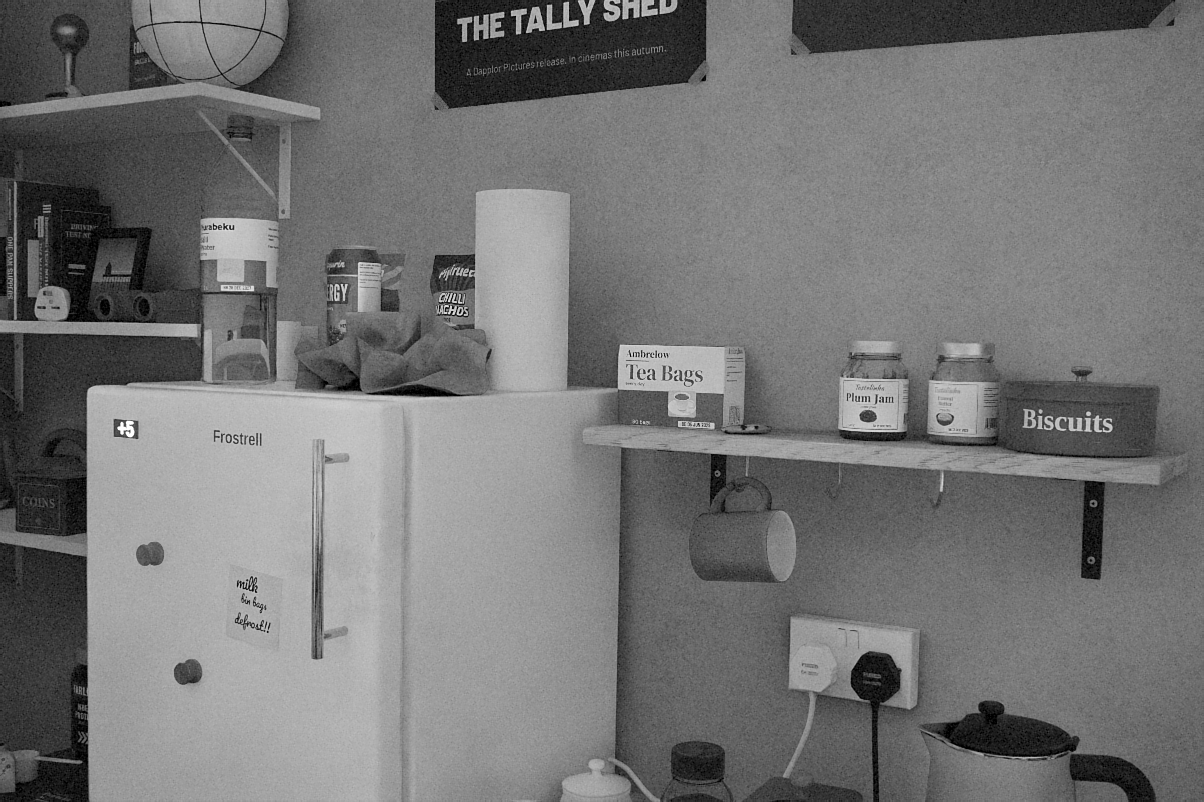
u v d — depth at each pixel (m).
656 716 1.676
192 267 2.097
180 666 1.396
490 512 1.425
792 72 1.551
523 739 1.496
